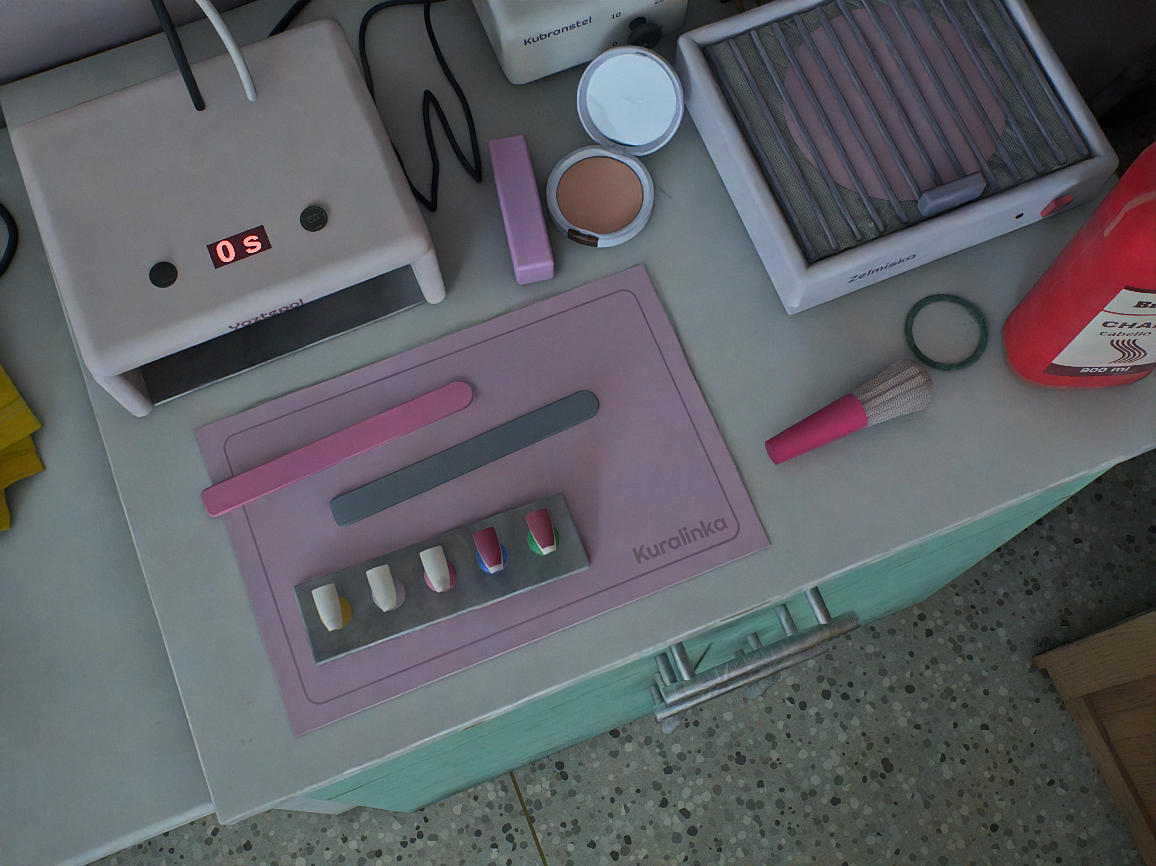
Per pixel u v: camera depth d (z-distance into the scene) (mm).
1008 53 813
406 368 797
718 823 1482
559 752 1506
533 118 852
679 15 843
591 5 799
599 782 1496
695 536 764
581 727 1251
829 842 1475
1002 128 796
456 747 972
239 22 875
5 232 872
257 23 875
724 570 760
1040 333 739
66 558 804
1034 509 1015
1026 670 1534
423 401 787
